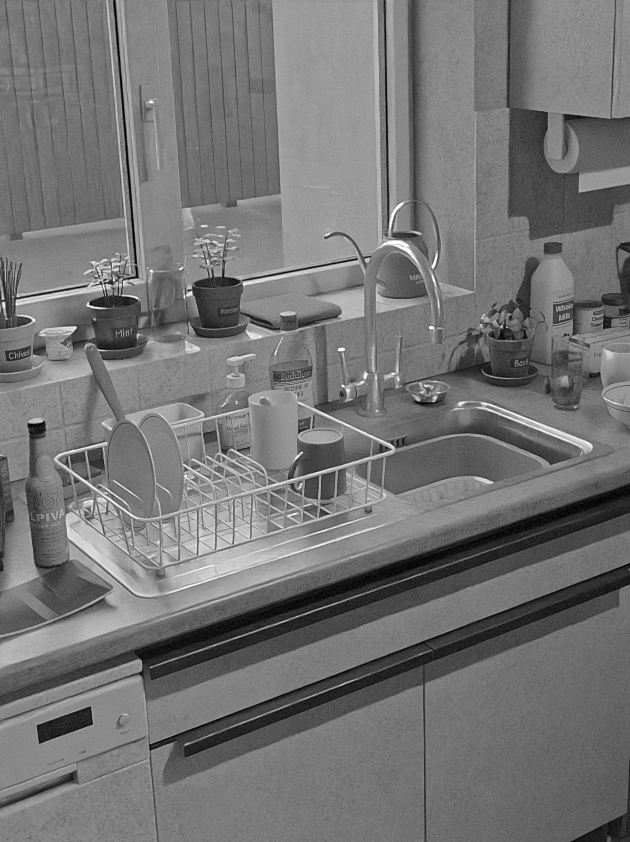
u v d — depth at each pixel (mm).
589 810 2525
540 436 2486
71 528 2139
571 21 2527
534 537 2200
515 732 2344
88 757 1831
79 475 2246
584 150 2663
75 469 2273
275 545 2047
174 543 2015
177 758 1939
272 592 1923
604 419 2512
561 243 2797
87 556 2022
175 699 1908
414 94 2832
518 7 2639
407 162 2872
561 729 2414
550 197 2849
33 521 1965
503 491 2202
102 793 1864
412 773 2225
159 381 2433
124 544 2073
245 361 2526
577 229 2918
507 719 2323
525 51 2649
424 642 2160
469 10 2629
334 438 2145
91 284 2418
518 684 2315
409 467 2518
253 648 1963
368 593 2027
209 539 2078
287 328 2415
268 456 2261
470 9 2625
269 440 2250
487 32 2648
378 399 2557
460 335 2810
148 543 2006
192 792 1971
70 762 1815
